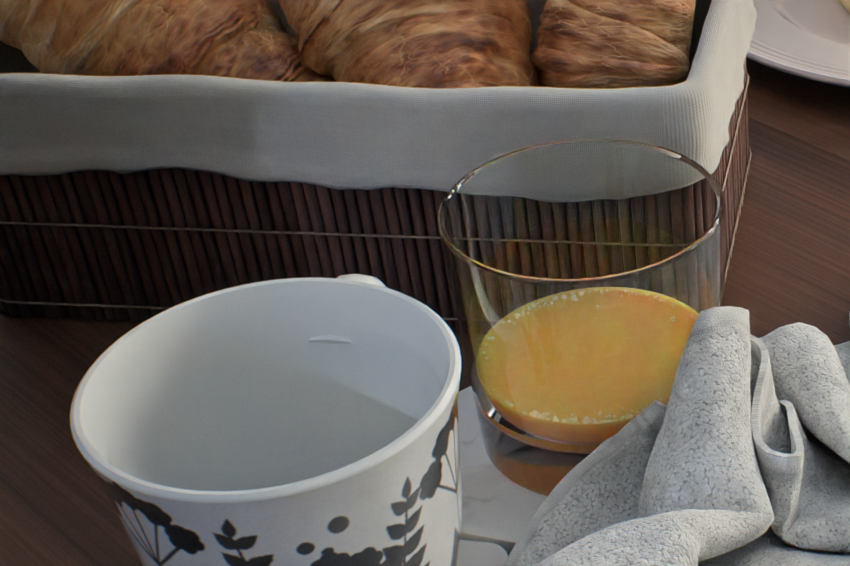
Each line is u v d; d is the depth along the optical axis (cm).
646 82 58.6
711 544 44.5
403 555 40.0
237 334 43.4
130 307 60.1
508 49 58.9
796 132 70.8
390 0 57.4
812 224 64.9
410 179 55.3
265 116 54.6
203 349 43.0
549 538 48.1
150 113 55.0
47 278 59.8
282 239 57.8
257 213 57.3
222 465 44.7
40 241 58.9
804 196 66.6
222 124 55.0
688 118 53.3
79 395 39.6
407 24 57.6
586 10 58.6
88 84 54.8
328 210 56.8
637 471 49.3
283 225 57.5
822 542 47.7
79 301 60.3
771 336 52.4
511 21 59.6
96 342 59.8
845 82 70.5
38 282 60.0
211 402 43.8
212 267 58.9
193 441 43.7
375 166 55.2
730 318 48.0
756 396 48.6
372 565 39.4
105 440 39.9
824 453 52.8
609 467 48.7
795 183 67.4
